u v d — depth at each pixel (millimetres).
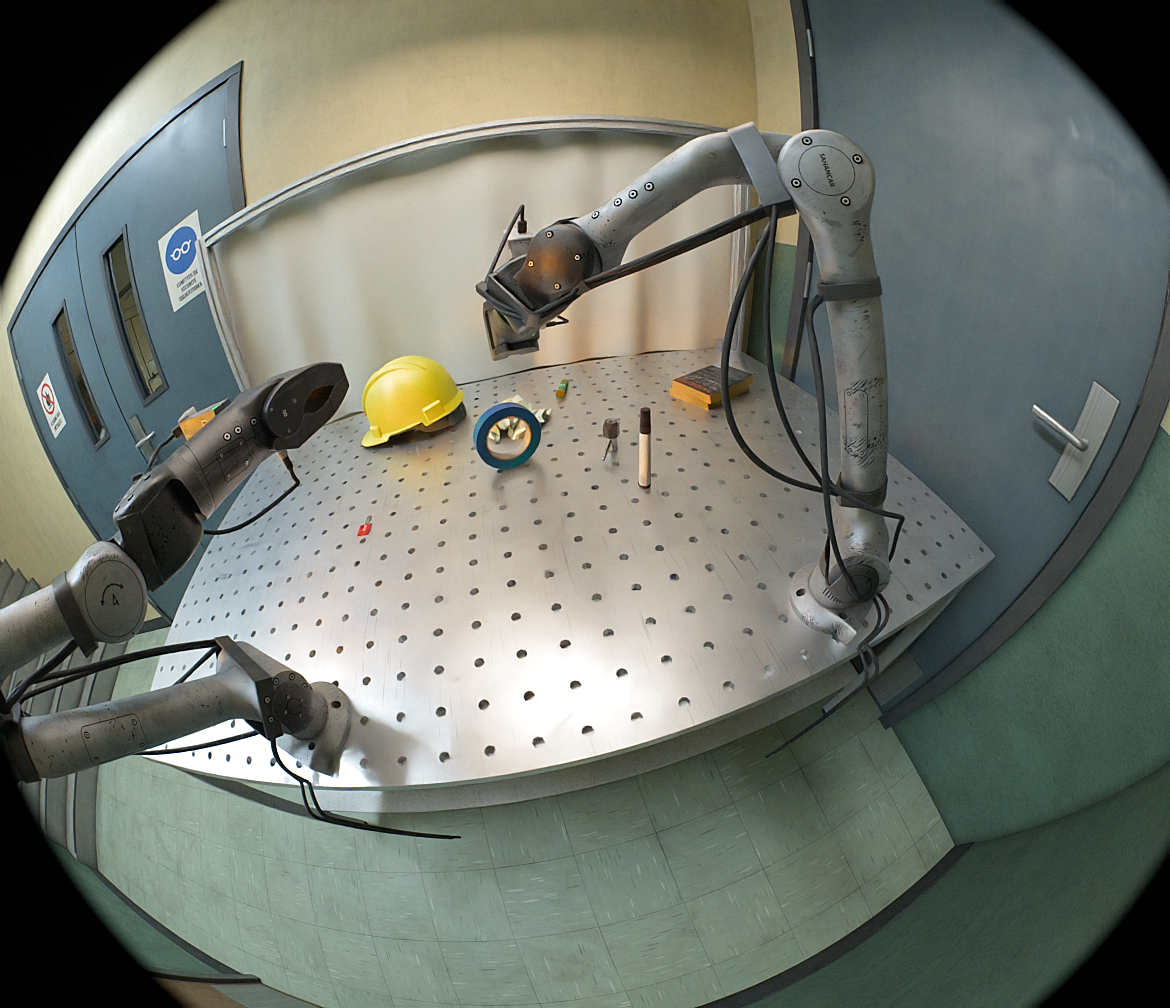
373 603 447
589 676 375
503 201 695
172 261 386
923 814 636
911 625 621
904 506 540
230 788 343
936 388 600
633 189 218
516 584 469
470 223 711
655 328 1059
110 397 452
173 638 357
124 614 95
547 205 740
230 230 407
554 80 522
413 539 537
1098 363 205
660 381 919
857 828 676
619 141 644
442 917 548
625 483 611
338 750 291
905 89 238
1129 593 193
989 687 538
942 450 630
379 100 413
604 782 713
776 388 238
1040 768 326
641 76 548
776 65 463
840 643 376
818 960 370
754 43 444
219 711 174
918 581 424
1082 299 189
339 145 464
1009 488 473
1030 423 393
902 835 612
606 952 506
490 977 417
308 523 580
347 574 485
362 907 509
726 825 767
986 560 431
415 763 296
